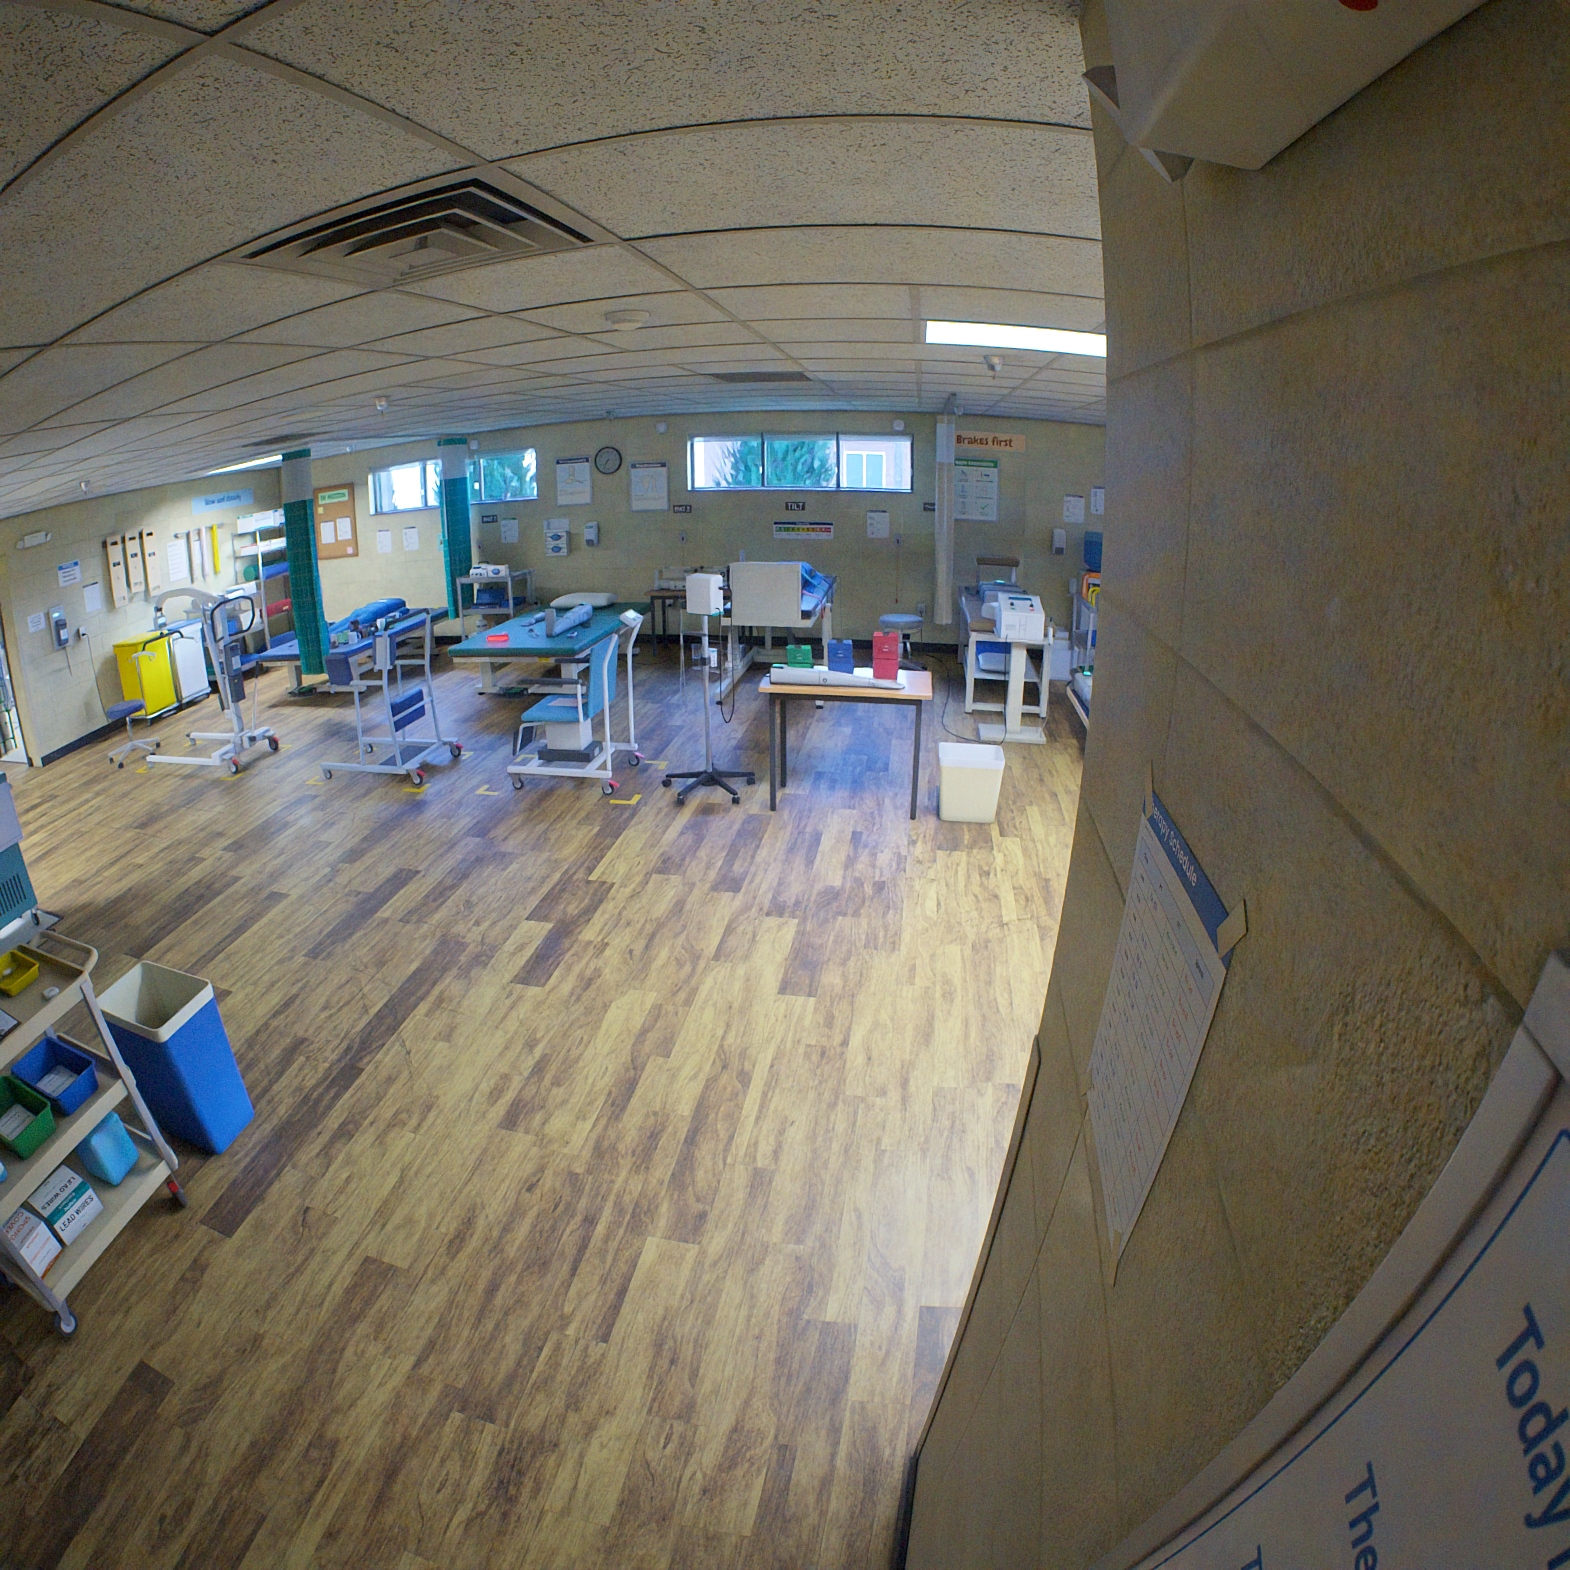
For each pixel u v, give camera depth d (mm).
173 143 575
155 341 1480
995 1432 722
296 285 1399
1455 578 190
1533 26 59
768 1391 1651
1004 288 1914
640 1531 1266
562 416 7331
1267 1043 323
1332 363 254
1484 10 73
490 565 8564
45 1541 704
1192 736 476
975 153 966
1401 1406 135
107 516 6346
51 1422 1063
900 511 8072
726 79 743
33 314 926
